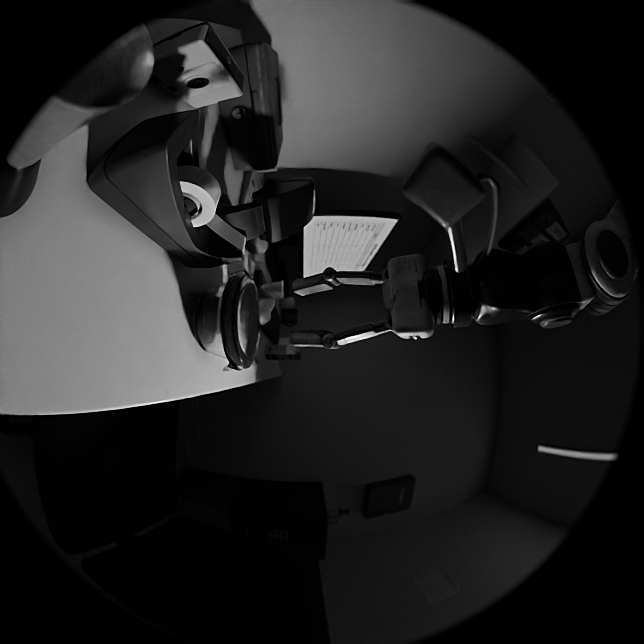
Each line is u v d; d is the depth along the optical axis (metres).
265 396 1.188
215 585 0.095
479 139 0.238
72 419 0.138
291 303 1.043
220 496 0.773
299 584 0.139
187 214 0.115
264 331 0.606
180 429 1.057
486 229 0.435
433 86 0.146
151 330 0.133
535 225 0.251
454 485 0.963
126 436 0.266
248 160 0.258
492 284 0.073
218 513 0.641
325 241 0.625
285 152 0.440
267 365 0.686
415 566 0.411
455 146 0.306
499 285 0.070
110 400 0.080
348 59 0.137
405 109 0.249
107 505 0.124
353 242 0.635
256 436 1.123
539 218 0.214
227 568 0.159
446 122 0.240
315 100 0.268
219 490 0.833
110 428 0.224
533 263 0.059
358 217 0.497
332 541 0.869
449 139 0.292
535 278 0.059
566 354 0.476
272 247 0.705
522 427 0.776
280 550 0.264
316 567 0.206
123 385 0.095
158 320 0.143
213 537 0.263
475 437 1.066
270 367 0.749
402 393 1.187
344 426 1.141
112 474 0.183
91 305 0.071
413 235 0.801
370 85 0.204
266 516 0.656
